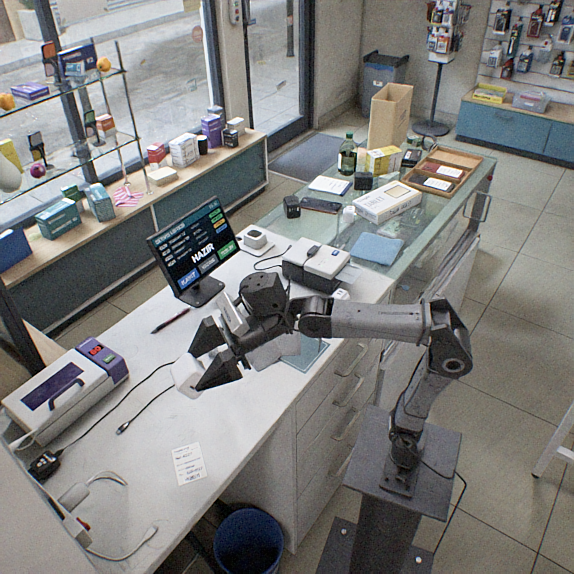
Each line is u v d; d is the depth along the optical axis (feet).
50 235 8.231
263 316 2.973
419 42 14.427
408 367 6.588
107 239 8.781
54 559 1.843
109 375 3.757
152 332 4.299
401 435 3.341
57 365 3.767
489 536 5.848
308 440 4.396
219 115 10.855
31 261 7.882
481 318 8.704
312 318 2.846
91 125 8.301
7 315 3.876
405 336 2.775
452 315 2.867
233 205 11.397
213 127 10.633
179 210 10.100
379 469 3.643
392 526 3.918
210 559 5.282
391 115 6.402
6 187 7.144
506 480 6.389
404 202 5.592
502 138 13.298
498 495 6.239
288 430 3.973
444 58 13.329
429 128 14.811
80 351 3.879
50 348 4.631
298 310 3.087
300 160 13.699
